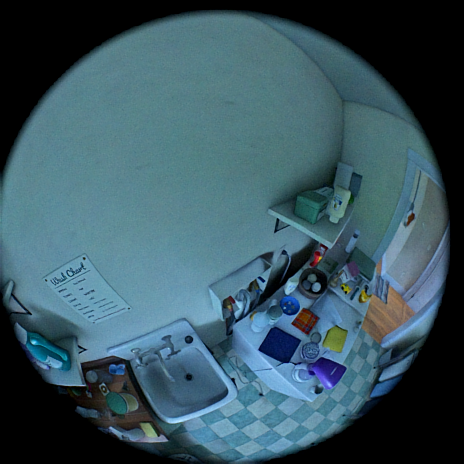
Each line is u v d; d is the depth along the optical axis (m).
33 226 0.107
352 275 0.696
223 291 0.551
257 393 0.779
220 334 1.112
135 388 0.350
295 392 0.360
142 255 0.336
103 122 0.137
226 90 0.223
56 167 0.113
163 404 0.348
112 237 0.265
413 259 0.782
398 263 1.137
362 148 0.640
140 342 0.472
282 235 0.757
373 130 0.440
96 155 0.165
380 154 0.504
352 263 0.749
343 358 0.387
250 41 0.111
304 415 0.383
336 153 0.780
